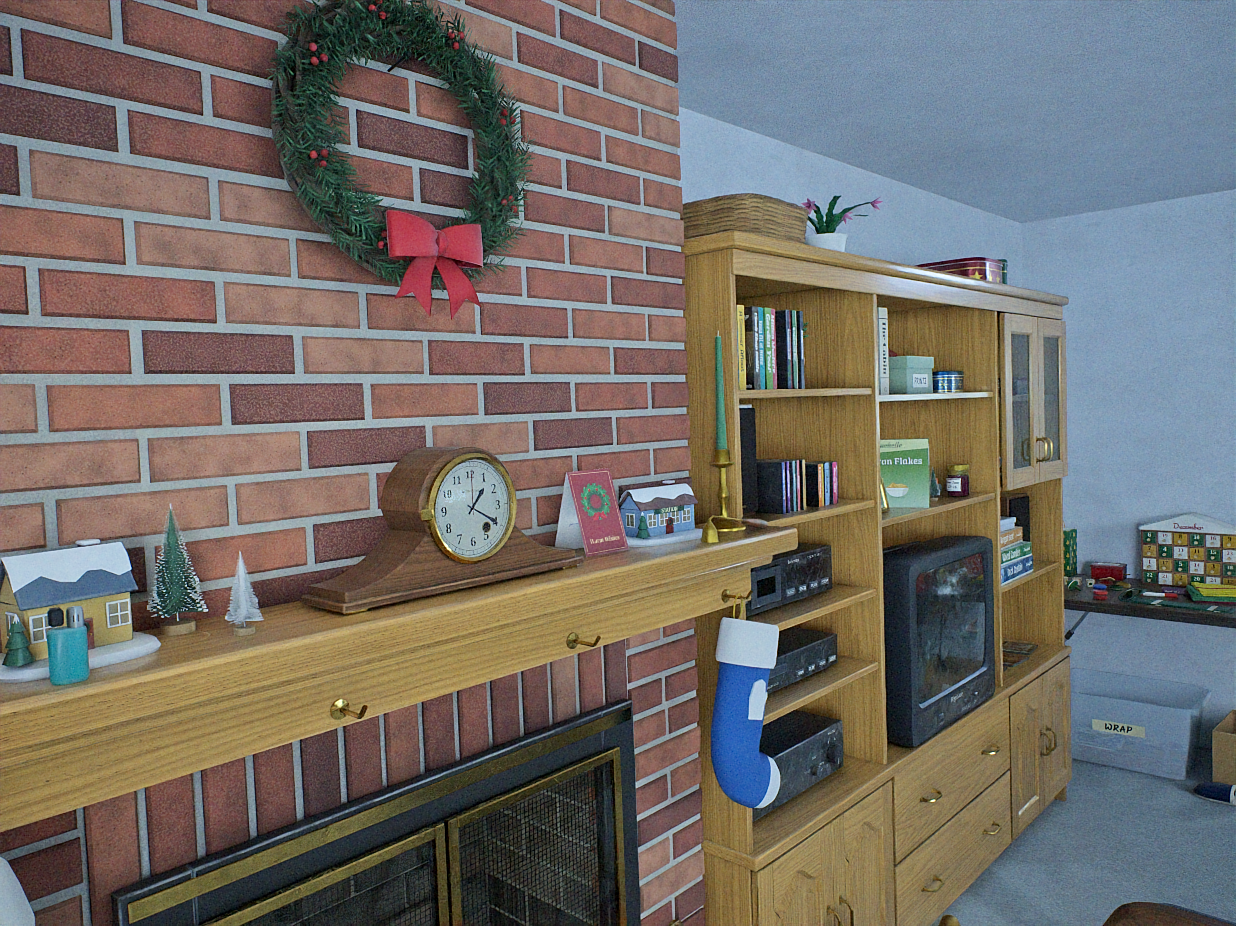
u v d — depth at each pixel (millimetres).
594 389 1707
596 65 1703
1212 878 3003
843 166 3213
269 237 1245
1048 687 3387
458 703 1484
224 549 1200
